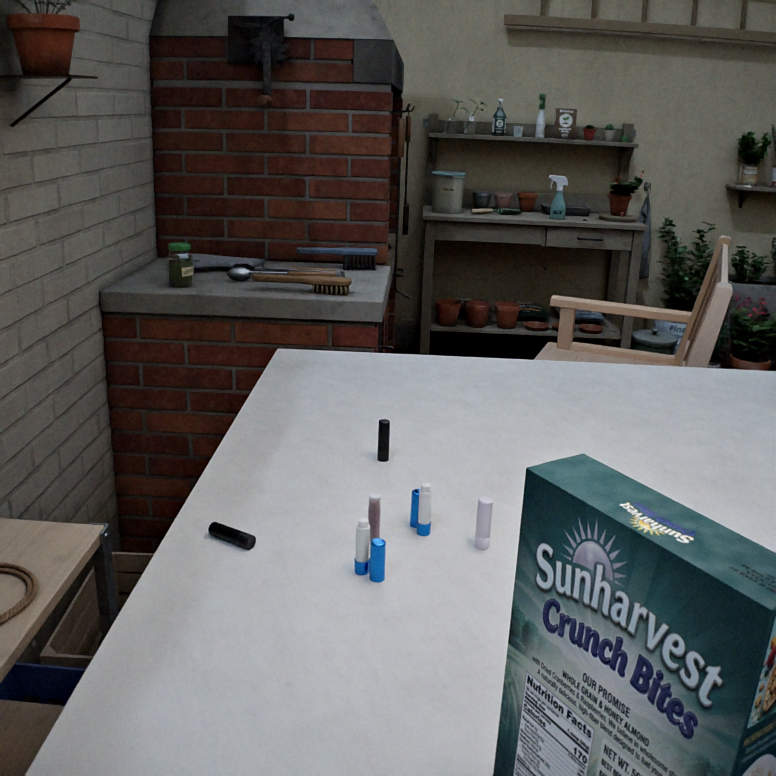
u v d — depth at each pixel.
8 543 1.108
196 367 2.235
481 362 1.818
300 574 0.975
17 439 1.741
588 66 4.271
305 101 2.474
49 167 1.825
